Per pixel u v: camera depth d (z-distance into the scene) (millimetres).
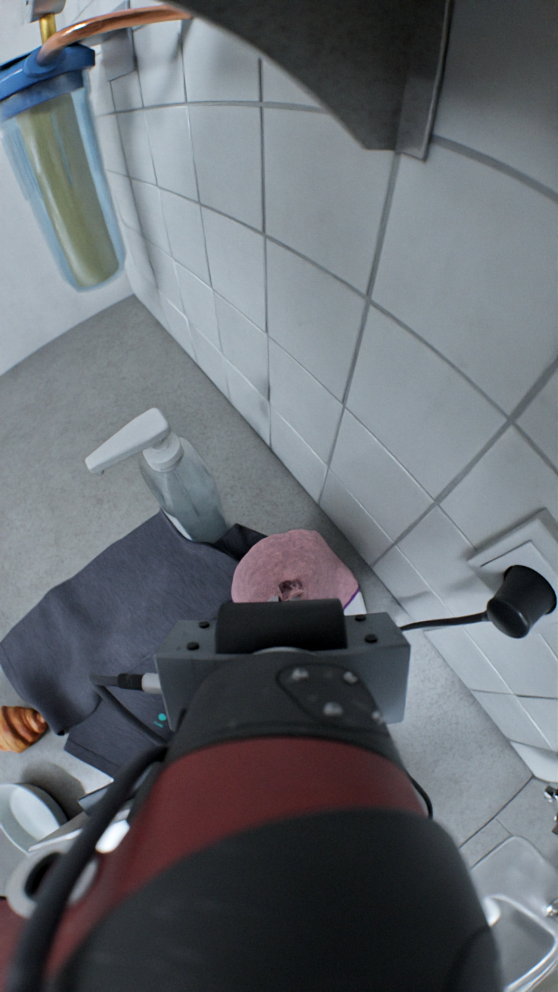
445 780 314
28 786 277
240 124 140
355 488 335
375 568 407
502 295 111
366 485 313
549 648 196
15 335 530
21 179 303
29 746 303
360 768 69
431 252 125
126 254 515
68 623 379
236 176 182
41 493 460
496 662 271
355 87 62
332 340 229
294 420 363
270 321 281
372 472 291
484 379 146
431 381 177
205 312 386
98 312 622
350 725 87
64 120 157
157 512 450
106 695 162
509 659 249
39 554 424
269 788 59
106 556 420
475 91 51
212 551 395
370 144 88
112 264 343
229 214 221
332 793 58
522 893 204
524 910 182
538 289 95
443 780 314
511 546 174
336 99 66
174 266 377
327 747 75
